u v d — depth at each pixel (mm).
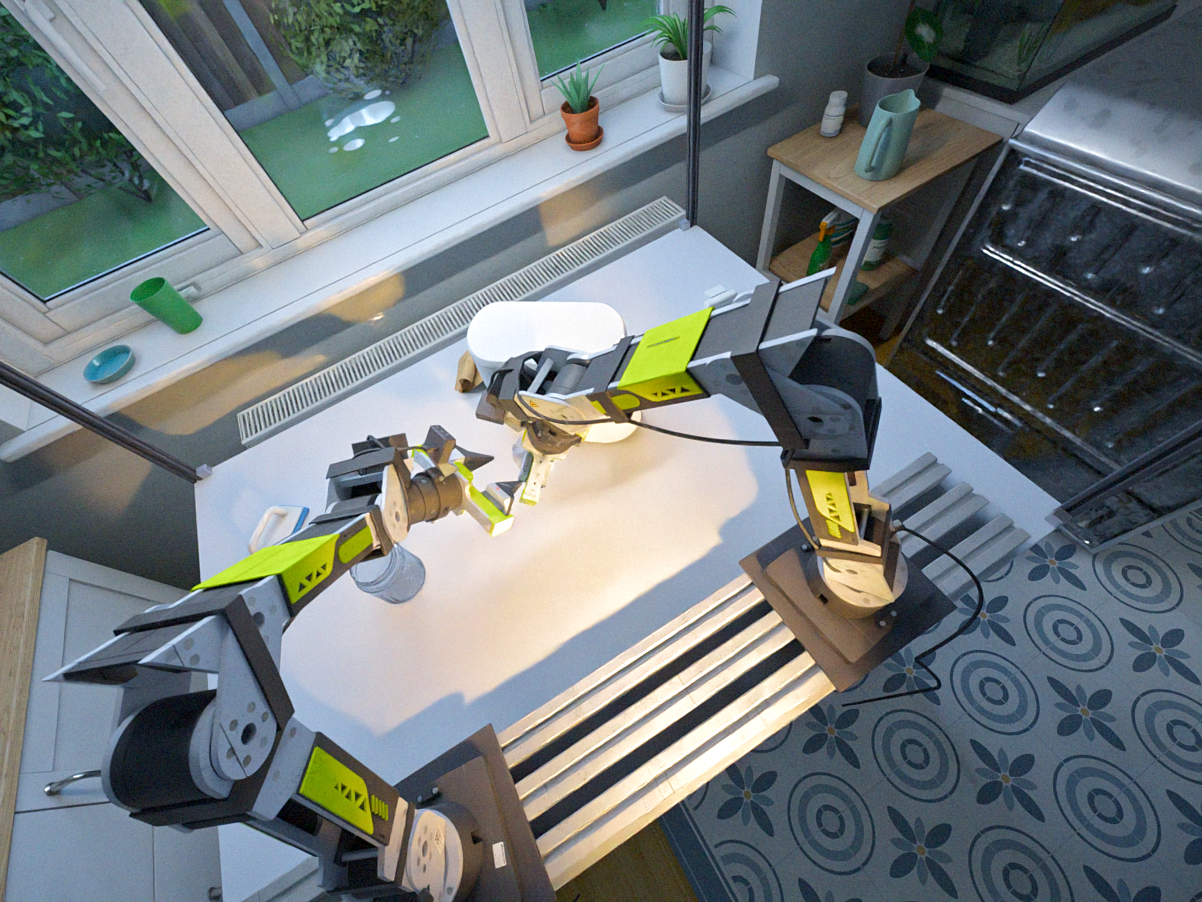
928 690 584
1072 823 1082
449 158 1166
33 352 1007
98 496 1120
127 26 772
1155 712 1159
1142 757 1121
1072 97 931
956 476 726
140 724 273
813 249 1708
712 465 799
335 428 976
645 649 631
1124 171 885
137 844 849
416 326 1181
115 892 784
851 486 482
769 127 1356
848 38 1280
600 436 825
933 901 1053
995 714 1205
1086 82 922
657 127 1173
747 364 315
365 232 1132
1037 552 1382
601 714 635
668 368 368
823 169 1280
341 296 1034
